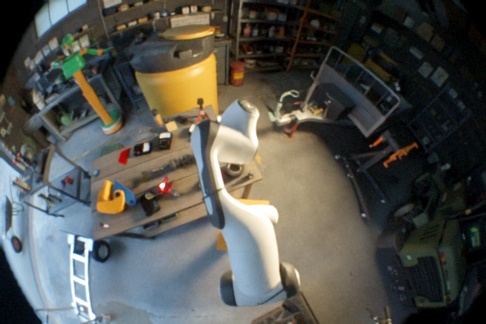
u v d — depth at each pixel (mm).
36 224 837
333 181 1941
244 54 2509
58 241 930
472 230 497
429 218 1076
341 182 1950
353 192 1895
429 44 1551
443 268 561
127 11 1168
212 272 1262
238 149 359
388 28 2421
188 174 905
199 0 1572
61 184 1062
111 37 1342
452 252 533
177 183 867
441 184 1407
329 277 1330
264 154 2009
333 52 3641
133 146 945
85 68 1291
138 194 793
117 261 1109
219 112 2295
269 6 2050
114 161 865
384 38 2708
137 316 861
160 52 969
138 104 2213
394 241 1152
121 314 812
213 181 290
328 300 1195
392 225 1392
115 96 1952
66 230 1052
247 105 390
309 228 1595
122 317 795
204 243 1391
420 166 2461
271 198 1722
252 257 256
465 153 1673
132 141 1844
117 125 1836
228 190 891
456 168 1965
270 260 263
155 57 975
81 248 981
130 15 1249
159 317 923
